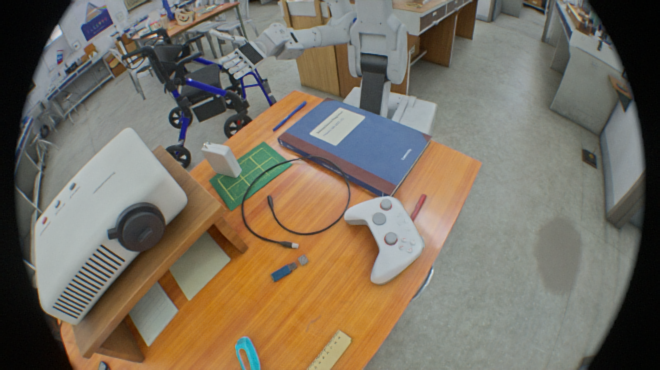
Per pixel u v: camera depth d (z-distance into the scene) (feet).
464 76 7.064
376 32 2.756
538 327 2.771
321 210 1.699
